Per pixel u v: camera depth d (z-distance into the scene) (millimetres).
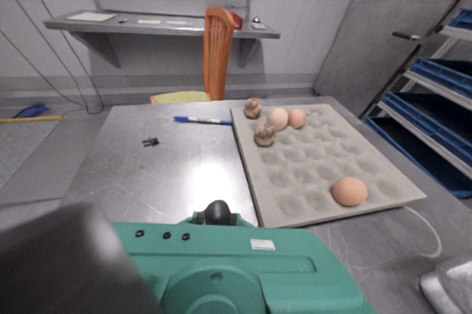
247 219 232
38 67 1441
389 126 1108
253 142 307
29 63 1406
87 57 1467
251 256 110
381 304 179
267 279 90
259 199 226
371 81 1464
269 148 306
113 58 1446
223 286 80
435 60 785
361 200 215
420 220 253
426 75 747
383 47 1339
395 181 271
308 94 2393
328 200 241
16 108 1632
